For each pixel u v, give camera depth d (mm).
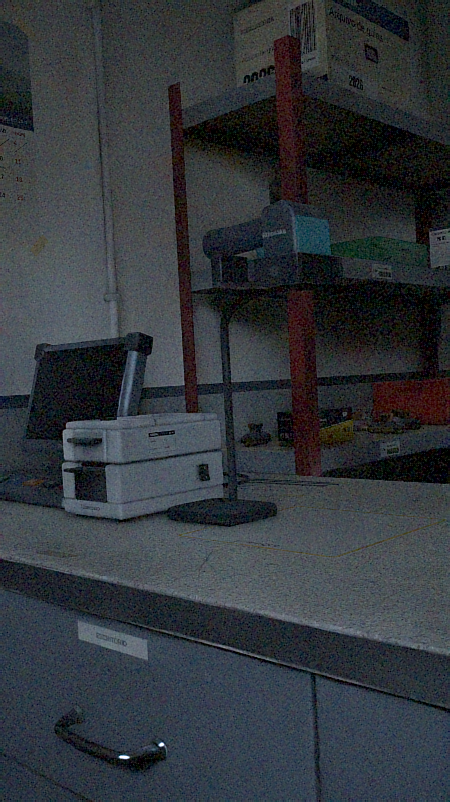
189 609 685
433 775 546
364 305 2369
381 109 1804
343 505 1109
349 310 2312
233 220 1961
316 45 1726
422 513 1015
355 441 1775
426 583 684
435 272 1970
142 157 1752
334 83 1729
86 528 1037
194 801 717
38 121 1560
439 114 2657
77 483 1113
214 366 1905
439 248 2253
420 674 532
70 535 994
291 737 633
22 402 1524
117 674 784
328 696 605
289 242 913
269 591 686
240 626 645
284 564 781
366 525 954
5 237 1500
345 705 594
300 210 920
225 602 660
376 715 576
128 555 860
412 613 602
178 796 732
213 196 1911
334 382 2254
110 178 1655
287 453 1630
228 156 1951
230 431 1090
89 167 1647
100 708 807
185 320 1809
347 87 1766
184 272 1802
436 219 2688
